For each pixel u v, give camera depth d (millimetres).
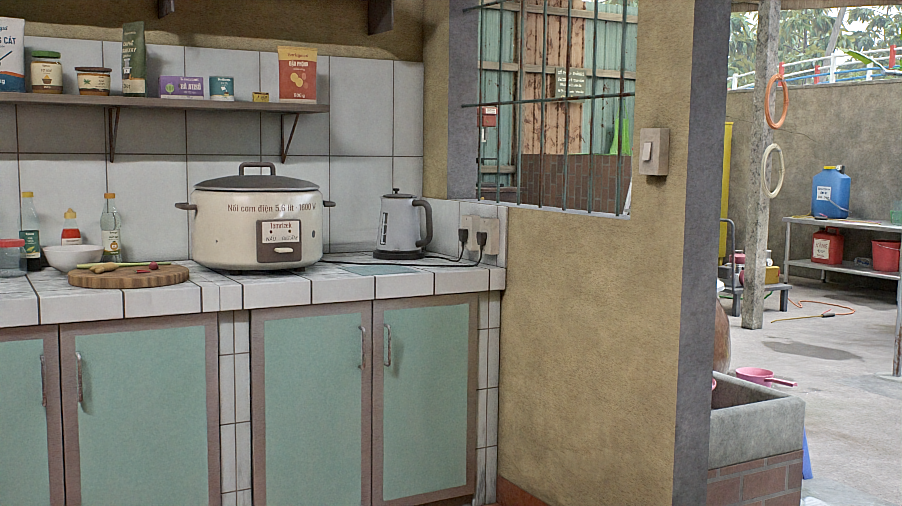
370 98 3231
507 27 8296
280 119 3077
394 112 3283
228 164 3007
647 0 2253
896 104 7685
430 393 2817
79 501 2334
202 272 2691
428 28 3276
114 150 2782
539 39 8475
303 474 2635
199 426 2467
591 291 2507
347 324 2650
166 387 2410
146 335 2369
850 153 8100
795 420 2641
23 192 2631
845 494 3119
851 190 8109
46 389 2264
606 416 2475
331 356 2637
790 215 8713
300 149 3124
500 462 2978
